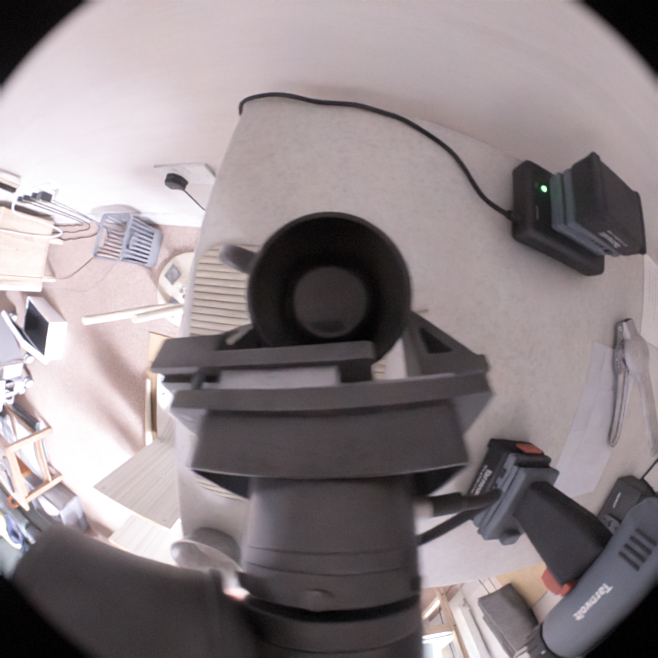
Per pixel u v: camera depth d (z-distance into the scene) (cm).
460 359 10.4
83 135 25.4
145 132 29.4
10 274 56.6
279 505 5.7
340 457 6.1
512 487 17.1
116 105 20.6
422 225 21.4
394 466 5.8
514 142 21.6
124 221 75.6
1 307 90.6
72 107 17.2
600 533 7.8
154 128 28.8
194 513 23.0
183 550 21.2
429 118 23.3
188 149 36.8
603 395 22.8
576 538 9.1
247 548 5.4
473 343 22.1
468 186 21.2
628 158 12.6
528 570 67.4
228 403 7.2
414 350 11.3
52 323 82.1
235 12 10.6
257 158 20.8
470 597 92.9
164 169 43.0
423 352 11.0
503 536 16.5
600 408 22.9
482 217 21.4
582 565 7.3
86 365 94.0
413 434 6.3
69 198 57.5
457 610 88.0
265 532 5.3
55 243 84.4
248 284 11.9
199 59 16.2
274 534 5.1
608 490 24.2
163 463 78.7
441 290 21.8
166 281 90.1
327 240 15.7
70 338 93.0
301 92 22.7
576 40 5.4
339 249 17.8
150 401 93.4
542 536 12.1
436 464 5.6
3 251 49.7
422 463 5.7
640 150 10.4
